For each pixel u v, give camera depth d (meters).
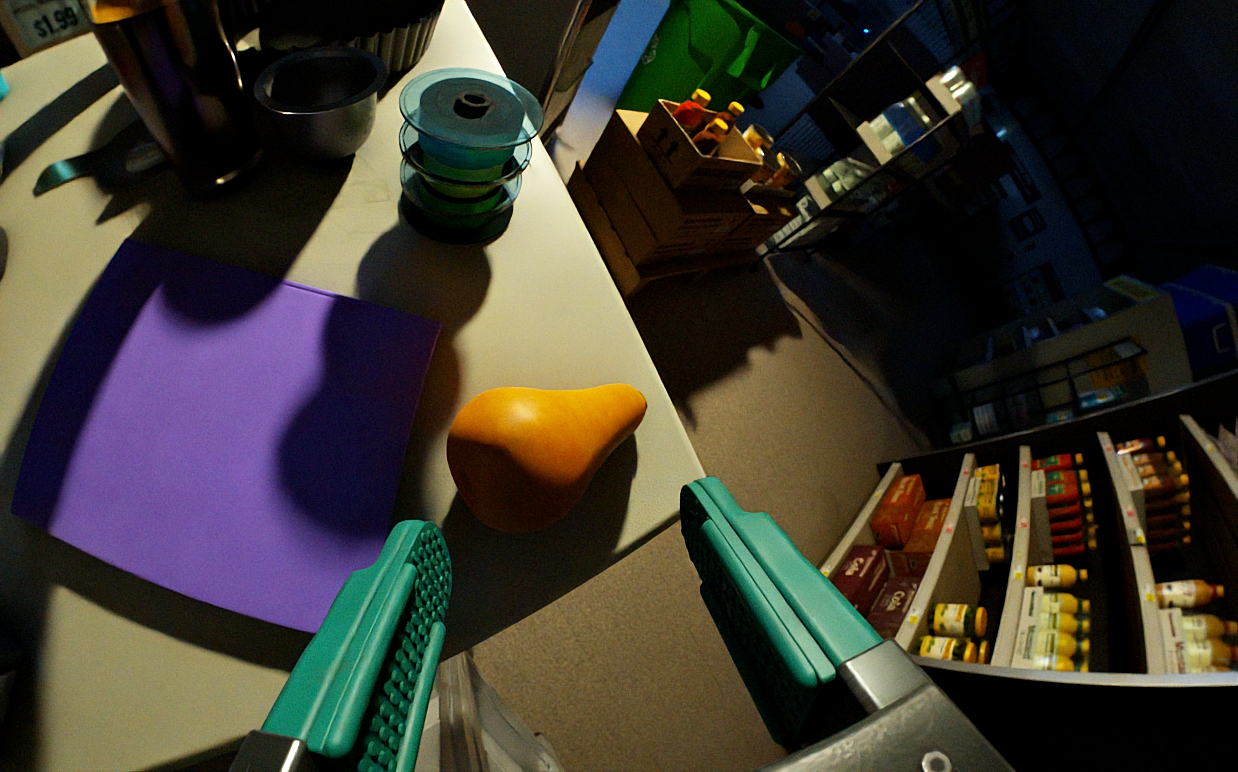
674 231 0.951
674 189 0.883
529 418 0.138
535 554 0.184
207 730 0.075
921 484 1.370
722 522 0.084
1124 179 2.411
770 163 0.973
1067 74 2.330
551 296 0.234
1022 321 2.289
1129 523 0.429
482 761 0.283
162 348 0.108
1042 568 0.571
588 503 0.205
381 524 0.145
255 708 0.093
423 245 0.203
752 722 0.955
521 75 0.723
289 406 0.138
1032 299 5.153
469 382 0.195
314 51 0.138
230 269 0.134
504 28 0.610
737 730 0.923
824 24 5.093
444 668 0.497
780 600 0.058
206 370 0.119
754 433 1.309
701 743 0.860
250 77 0.141
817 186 1.227
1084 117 2.515
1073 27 1.510
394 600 0.064
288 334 0.145
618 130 0.930
